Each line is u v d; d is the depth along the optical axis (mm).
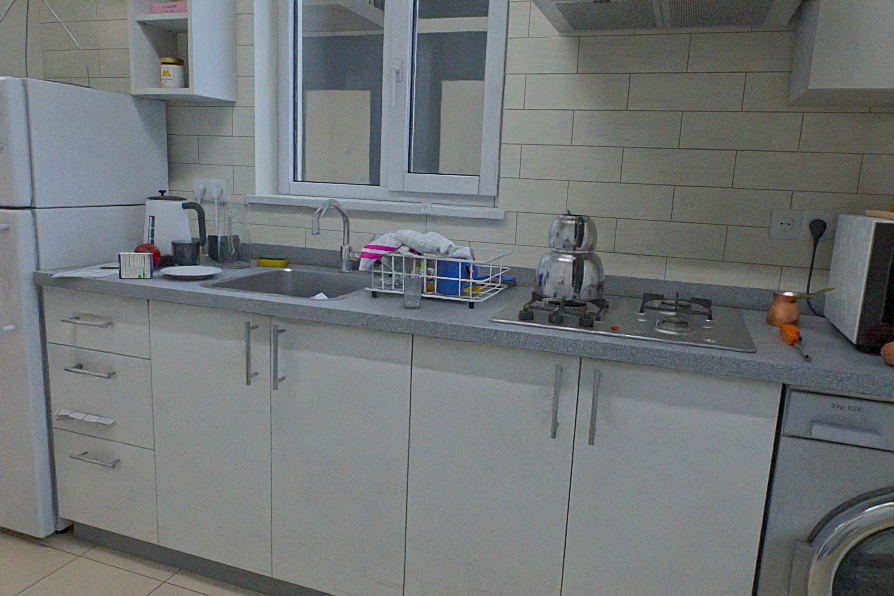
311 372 1676
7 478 2073
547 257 1604
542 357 1460
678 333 1451
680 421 1380
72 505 2061
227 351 1756
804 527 1382
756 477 1346
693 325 1552
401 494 1643
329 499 1720
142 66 2195
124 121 2196
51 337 1974
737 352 1344
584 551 1500
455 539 1610
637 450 1421
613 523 1466
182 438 1860
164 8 2145
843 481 1342
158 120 2335
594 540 1488
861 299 1368
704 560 1410
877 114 1671
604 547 1482
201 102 2357
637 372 1394
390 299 1740
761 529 1474
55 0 2508
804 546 1363
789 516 1388
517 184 2015
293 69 2393
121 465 1959
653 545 1443
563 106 1931
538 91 1949
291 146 2432
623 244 1935
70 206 2038
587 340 1392
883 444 1302
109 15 2433
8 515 2100
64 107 1981
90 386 1951
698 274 1878
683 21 1679
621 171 1906
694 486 1392
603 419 1436
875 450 1314
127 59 2438
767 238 1802
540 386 1473
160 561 2038
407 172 2288
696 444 1376
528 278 2031
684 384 1365
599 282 1586
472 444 1553
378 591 1714
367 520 1690
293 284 2171
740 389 1329
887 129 1668
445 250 1643
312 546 1764
